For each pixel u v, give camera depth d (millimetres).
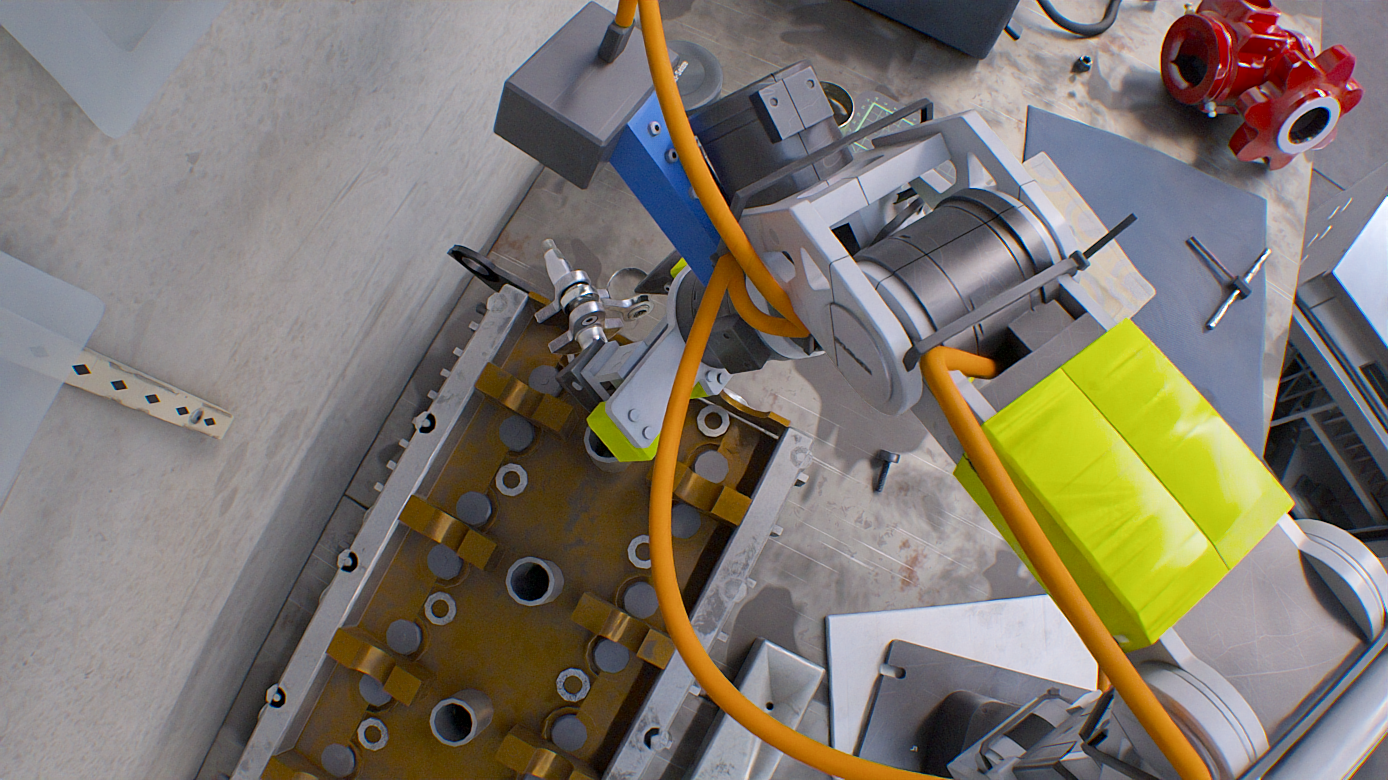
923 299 215
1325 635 162
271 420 449
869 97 655
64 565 315
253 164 331
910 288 216
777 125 265
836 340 245
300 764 425
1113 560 180
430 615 465
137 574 376
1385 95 1730
